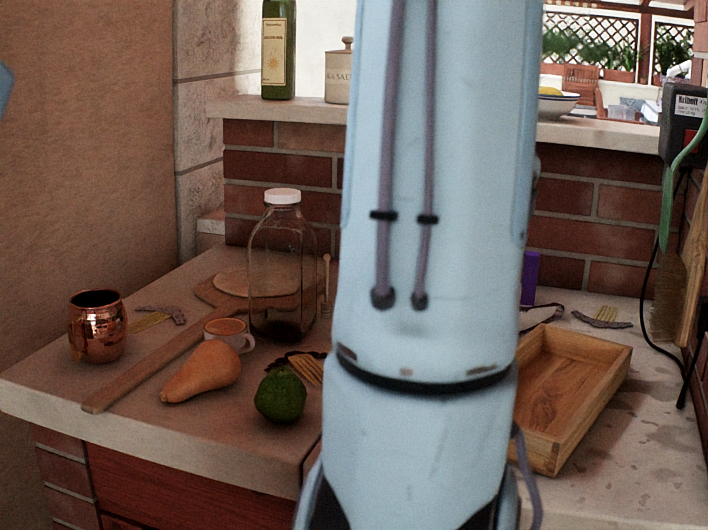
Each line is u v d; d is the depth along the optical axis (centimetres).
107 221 137.3
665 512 68.1
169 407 88.8
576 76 847.1
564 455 76.6
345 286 35.8
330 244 148.1
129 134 140.5
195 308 121.0
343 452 36.2
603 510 69.3
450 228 32.1
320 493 37.7
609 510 69.3
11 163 108.5
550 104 122.2
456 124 31.4
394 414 33.5
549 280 135.0
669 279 69.8
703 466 75.9
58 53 115.3
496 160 32.2
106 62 129.2
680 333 67.1
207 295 124.0
